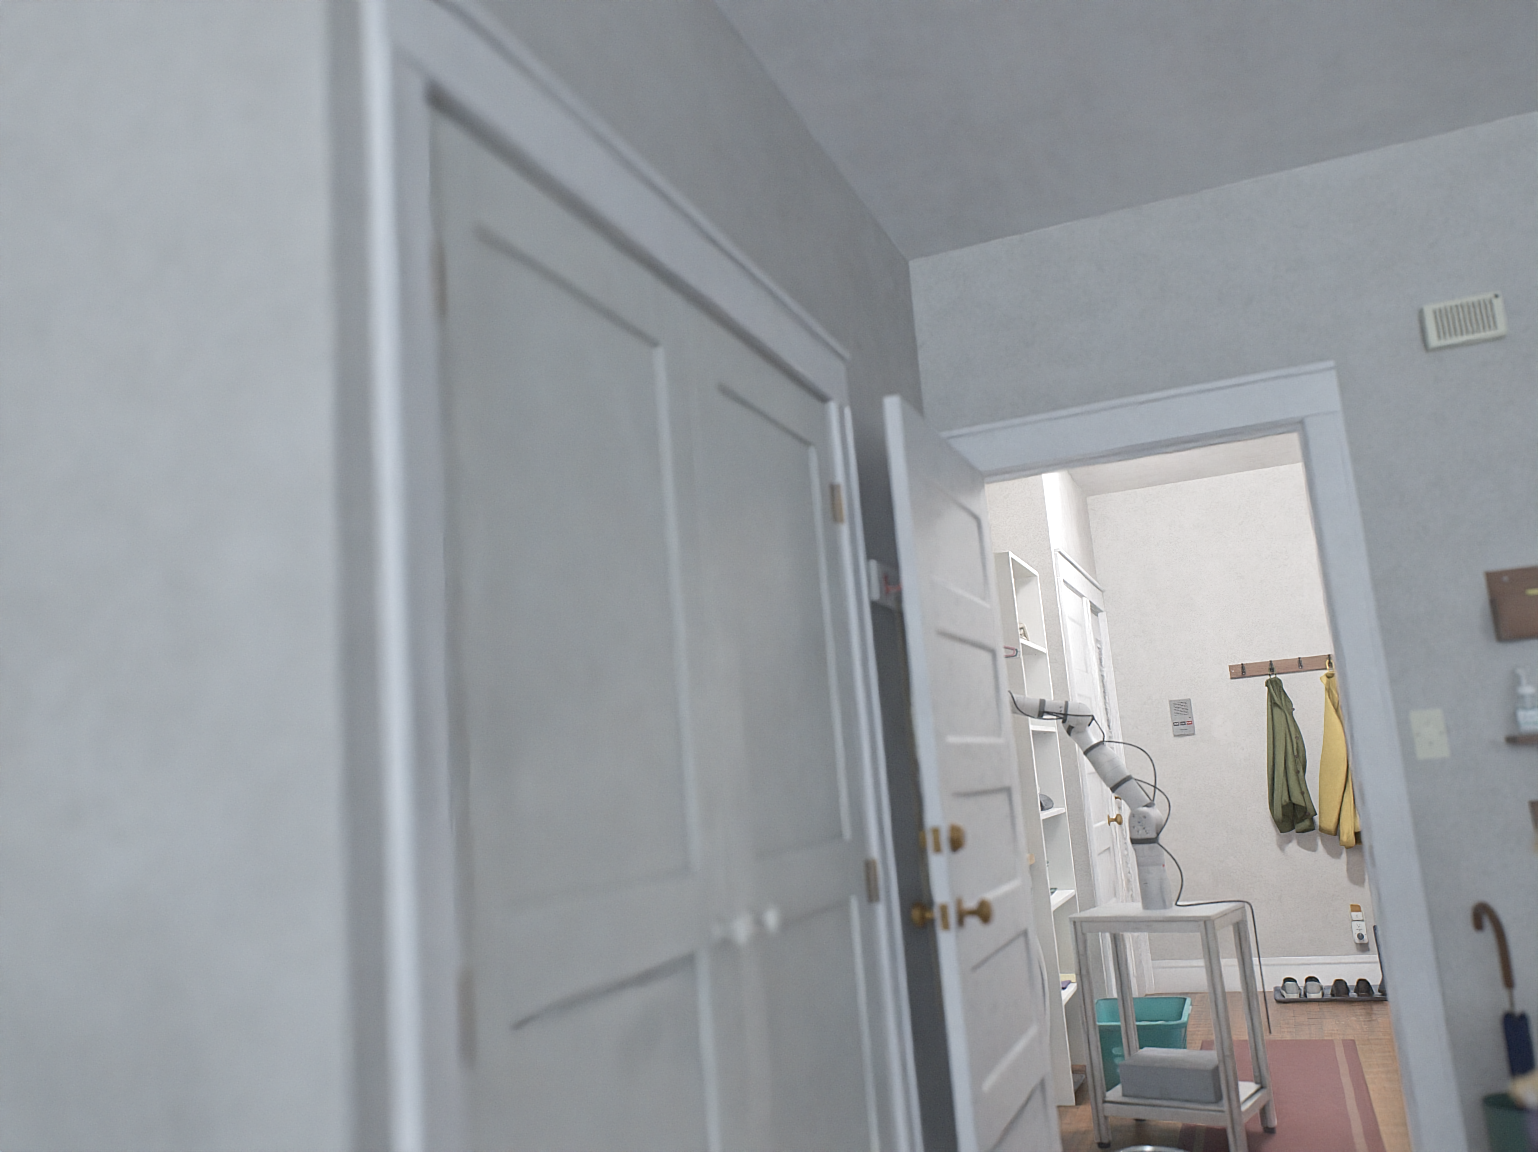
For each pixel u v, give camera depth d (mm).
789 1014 2045
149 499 1260
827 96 2710
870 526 2849
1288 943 6325
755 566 2186
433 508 1281
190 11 1331
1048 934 4602
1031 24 2509
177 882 1180
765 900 1991
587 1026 1472
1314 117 2976
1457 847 2899
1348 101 2915
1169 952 6531
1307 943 6292
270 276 1237
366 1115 1092
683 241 1999
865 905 2450
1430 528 3007
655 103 2020
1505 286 3014
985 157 3037
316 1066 1093
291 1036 1108
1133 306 3347
